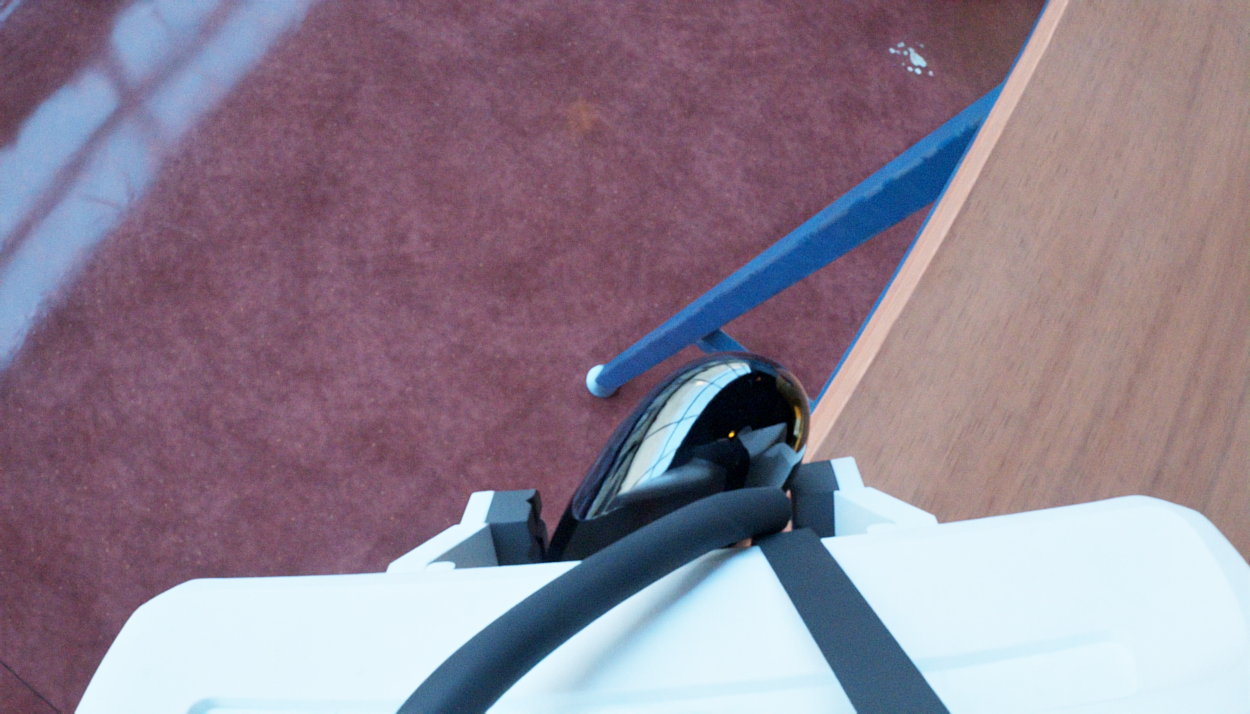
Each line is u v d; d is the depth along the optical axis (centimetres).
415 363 137.7
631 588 14.0
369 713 13.8
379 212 139.8
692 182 151.3
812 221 71.1
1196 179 40.7
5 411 123.0
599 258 146.0
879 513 18.1
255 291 134.1
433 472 136.0
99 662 121.0
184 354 130.5
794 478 19.3
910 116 162.9
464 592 16.2
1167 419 37.8
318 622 15.8
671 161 151.0
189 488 128.0
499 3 149.0
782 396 18.2
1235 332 39.8
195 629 15.9
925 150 53.6
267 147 137.5
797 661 13.3
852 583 14.1
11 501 121.4
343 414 134.4
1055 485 35.9
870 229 63.6
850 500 18.9
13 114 128.9
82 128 131.3
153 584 124.7
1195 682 10.2
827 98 159.4
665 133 151.6
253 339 133.1
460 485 136.6
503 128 145.9
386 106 142.4
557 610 12.8
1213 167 41.2
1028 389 36.2
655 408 18.7
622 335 145.0
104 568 123.4
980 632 13.1
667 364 145.8
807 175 156.1
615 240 147.0
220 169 135.4
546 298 143.3
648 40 153.6
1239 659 10.0
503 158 145.1
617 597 13.8
